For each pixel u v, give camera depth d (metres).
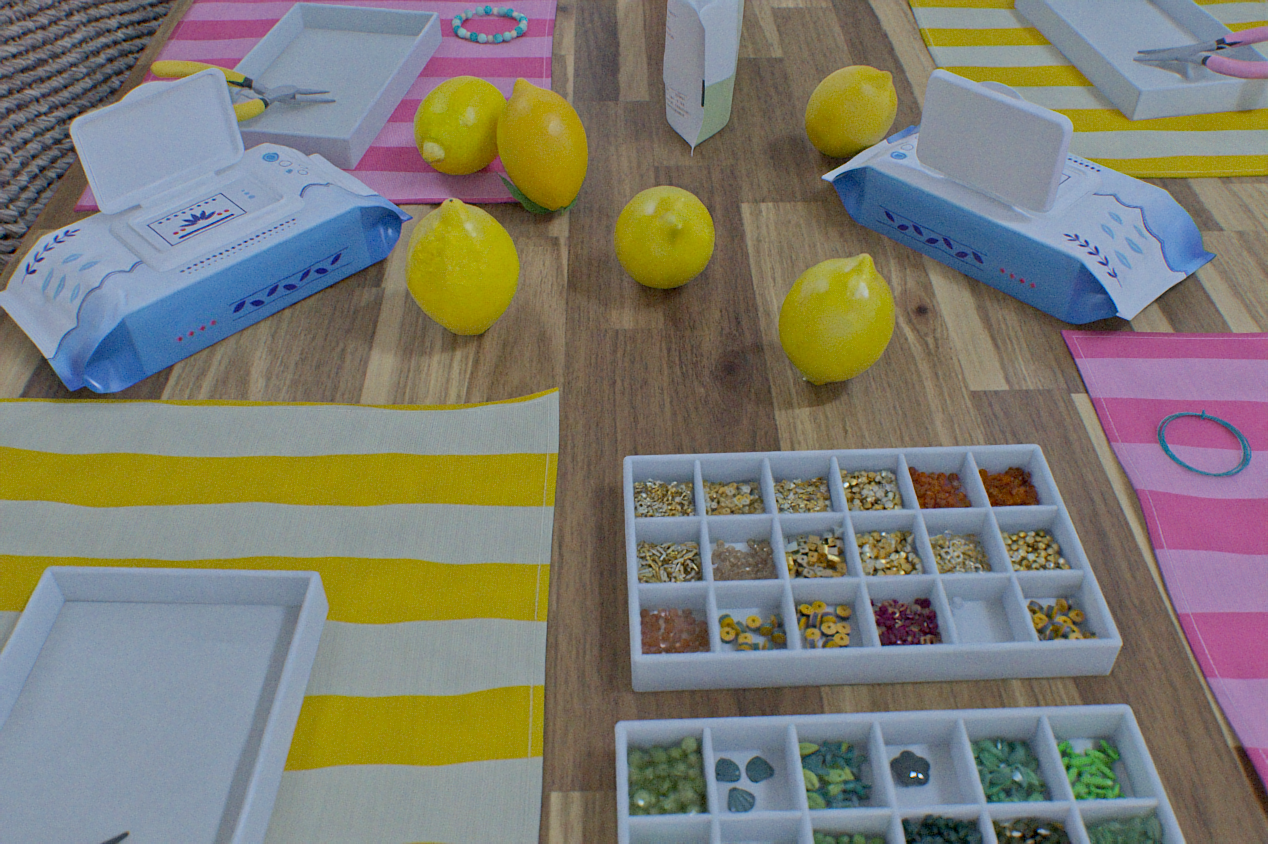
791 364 0.684
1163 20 1.020
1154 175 0.836
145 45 1.066
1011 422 0.647
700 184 0.830
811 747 0.485
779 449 0.631
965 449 0.598
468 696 0.513
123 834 0.459
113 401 0.656
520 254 0.766
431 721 0.505
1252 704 0.510
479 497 0.601
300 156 0.785
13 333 0.704
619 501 0.603
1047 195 0.694
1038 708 0.485
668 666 0.505
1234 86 0.892
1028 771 0.477
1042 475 0.588
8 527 0.587
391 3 1.054
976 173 0.722
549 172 0.762
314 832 0.467
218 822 0.466
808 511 0.588
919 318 0.716
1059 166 0.682
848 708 0.511
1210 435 0.638
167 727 0.498
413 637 0.538
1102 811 0.457
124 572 0.534
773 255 0.765
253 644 0.530
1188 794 0.481
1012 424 0.646
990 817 0.457
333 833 0.467
